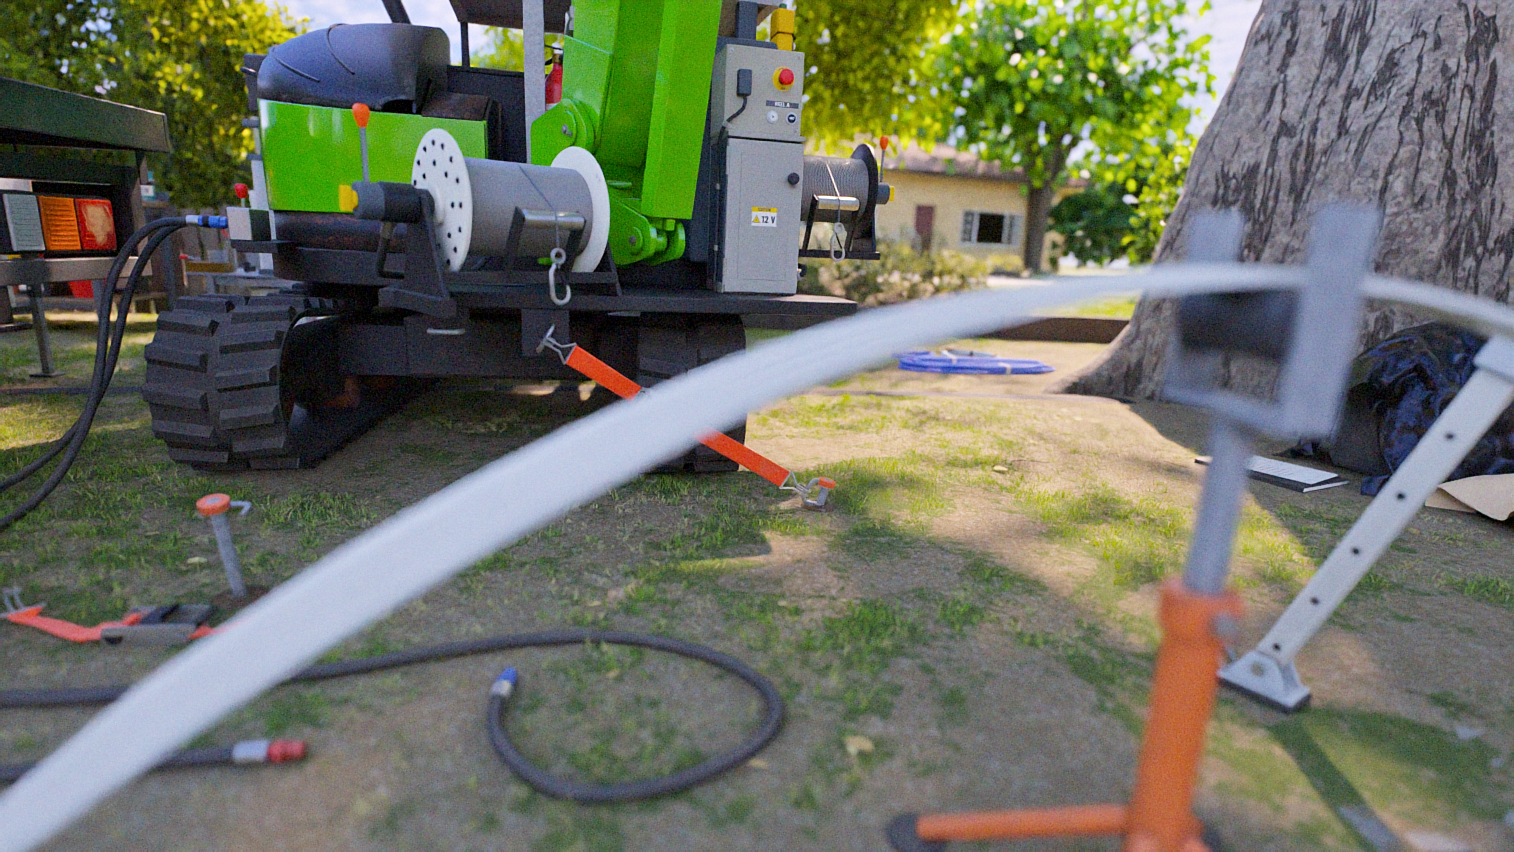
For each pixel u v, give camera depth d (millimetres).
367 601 601
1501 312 579
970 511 2102
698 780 992
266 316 2002
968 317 596
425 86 2331
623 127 2011
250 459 2081
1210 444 646
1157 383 3874
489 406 3059
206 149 6070
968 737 1124
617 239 2034
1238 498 639
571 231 1718
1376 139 3109
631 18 1897
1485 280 3060
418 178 1715
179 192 6079
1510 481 2203
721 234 2106
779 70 2032
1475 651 1453
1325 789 1046
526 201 1688
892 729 1134
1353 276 538
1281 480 2494
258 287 3710
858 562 1728
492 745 1045
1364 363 2524
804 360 612
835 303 2035
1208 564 655
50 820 579
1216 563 652
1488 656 1437
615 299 1889
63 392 2917
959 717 1171
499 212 1652
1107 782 1042
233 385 1912
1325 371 553
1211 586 657
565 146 2007
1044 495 2252
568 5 2711
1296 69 3491
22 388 2997
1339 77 3330
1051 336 6332
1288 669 1270
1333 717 1214
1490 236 3048
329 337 2451
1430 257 3067
